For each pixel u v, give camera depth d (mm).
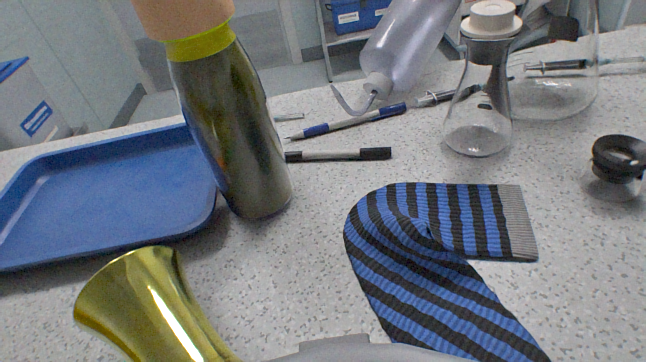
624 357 202
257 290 278
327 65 2272
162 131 435
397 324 235
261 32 2492
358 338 80
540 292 238
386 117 413
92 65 2194
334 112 439
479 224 280
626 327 213
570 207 281
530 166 320
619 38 447
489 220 280
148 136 437
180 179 394
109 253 326
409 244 250
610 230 260
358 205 317
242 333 255
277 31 2495
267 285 280
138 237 308
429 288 249
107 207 382
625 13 1226
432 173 335
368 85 411
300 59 2629
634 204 272
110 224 361
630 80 382
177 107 2496
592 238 259
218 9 221
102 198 395
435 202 304
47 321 292
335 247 295
